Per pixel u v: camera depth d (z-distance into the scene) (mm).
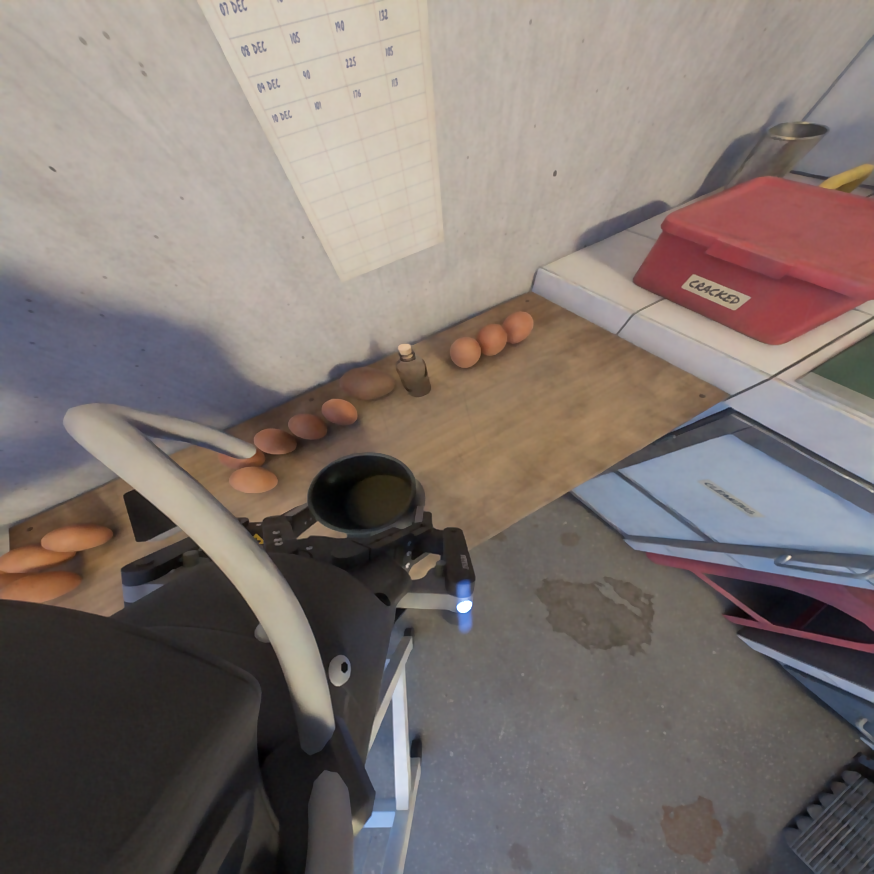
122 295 218
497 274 404
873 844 571
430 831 705
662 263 344
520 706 797
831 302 260
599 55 236
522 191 310
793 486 368
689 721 750
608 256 425
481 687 824
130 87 147
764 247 270
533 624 883
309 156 201
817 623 724
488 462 329
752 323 316
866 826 595
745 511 458
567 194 343
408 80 193
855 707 609
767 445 351
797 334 297
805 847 611
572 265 423
